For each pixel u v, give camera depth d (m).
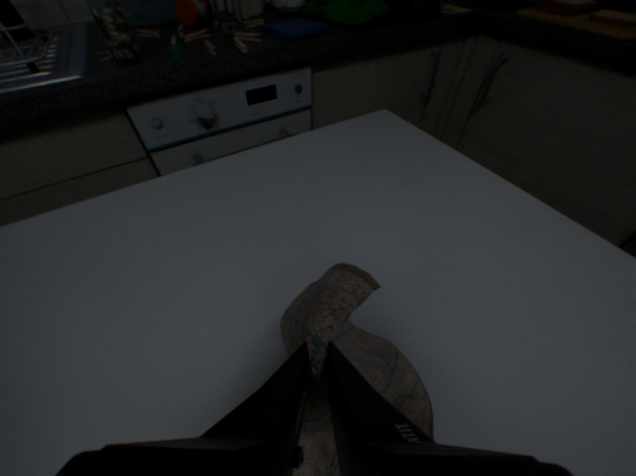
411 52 0.831
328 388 0.103
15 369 0.261
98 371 0.260
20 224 0.393
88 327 0.289
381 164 0.479
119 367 0.262
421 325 0.287
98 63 0.543
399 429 0.064
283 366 0.093
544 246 0.354
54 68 0.542
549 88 0.762
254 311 0.300
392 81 0.868
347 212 0.400
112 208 0.413
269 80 0.654
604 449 0.215
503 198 0.417
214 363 0.264
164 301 0.309
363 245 0.359
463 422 0.230
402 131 0.555
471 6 0.882
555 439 0.220
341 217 0.394
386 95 0.894
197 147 0.678
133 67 0.522
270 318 0.294
